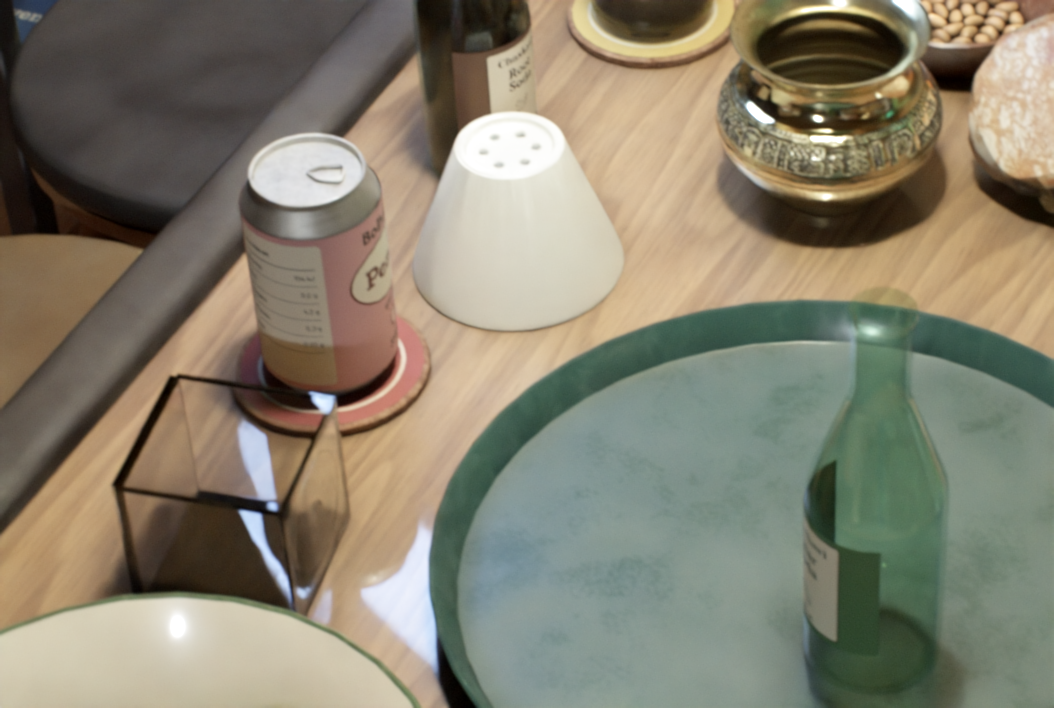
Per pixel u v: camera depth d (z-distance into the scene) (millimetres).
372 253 1415
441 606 1342
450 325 1511
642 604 1355
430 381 1480
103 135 2079
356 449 1447
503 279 1493
